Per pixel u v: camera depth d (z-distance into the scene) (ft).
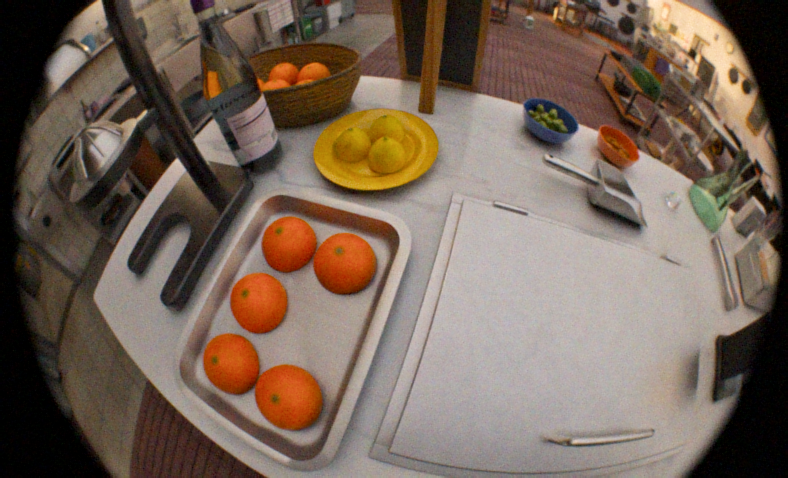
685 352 0.634
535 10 18.468
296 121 1.502
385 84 1.834
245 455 0.607
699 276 0.885
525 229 1.059
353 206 1.086
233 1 6.674
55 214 2.361
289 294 0.974
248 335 0.875
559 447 0.569
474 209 1.119
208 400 0.659
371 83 1.850
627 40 16.305
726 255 0.918
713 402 0.407
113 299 0.894
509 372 0.753
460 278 0.952
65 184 3.005
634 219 1.046
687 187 1.301
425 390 0.740
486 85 7.606
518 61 9.073
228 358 0.718
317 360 0.838
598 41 14.625
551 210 1.179
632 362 0.691
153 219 1.090
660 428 0.471
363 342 0.805
